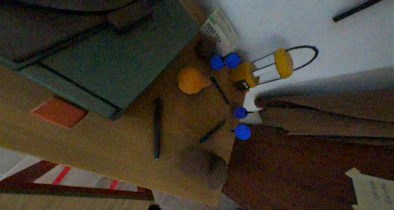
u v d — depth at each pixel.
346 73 0.356
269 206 0.531
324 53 0.340
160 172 0.207
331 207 0.414
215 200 0.283
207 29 0.323
